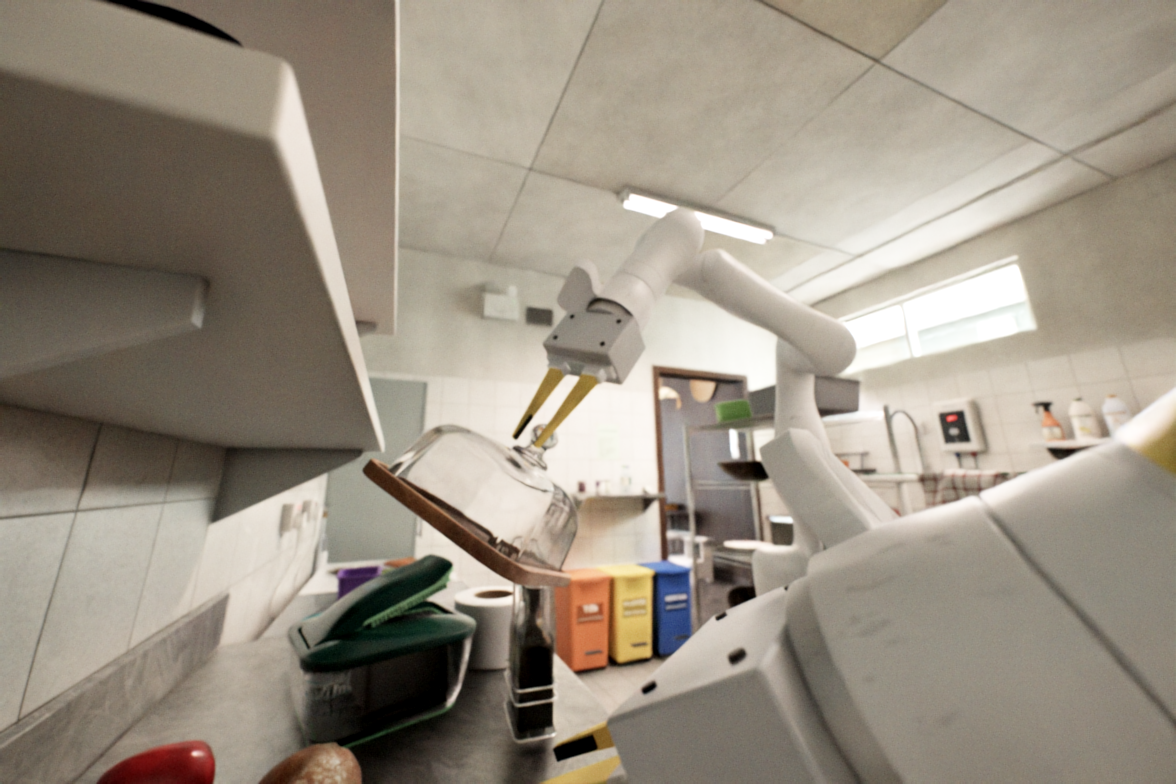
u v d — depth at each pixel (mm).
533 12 1695
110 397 373
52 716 474
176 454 699
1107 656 90
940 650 105
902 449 3654
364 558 2234
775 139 2336
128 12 91
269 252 143
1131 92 2110
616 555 3500
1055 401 2853
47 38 85
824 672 124
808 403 749
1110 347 2666
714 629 189
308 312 193
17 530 427
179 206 119
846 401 1748
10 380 310
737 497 5357
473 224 3091
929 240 3345
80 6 88
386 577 706
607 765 169
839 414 1820
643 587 3128
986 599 104
